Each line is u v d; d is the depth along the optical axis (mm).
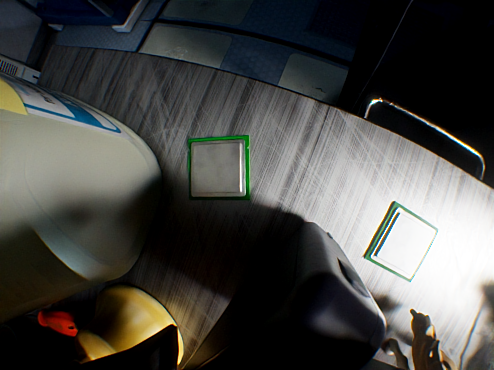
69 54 192
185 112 167
